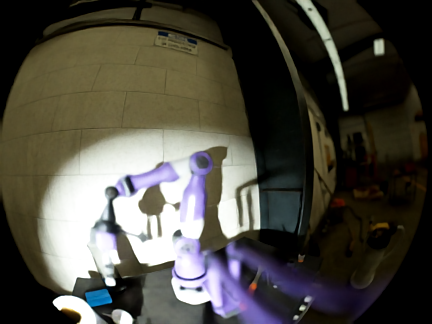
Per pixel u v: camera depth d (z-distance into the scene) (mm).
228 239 704
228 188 750
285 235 735
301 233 597
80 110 358
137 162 505
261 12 592
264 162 905
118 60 457
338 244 1078
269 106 838
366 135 4662
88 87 373
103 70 412
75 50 261
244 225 786
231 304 166
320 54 3804
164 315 157
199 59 765
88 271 251
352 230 1166
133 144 503
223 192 728
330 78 5517
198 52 766
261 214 828
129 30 470
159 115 582
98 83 404
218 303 147
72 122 335
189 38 740
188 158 329
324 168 2422
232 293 70
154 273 356
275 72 744
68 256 211
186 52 707
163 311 173
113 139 453
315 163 1895
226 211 722
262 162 892
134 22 460
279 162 806
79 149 357
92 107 395
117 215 422
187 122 661
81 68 327
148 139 543
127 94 496
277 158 818
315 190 1775
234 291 70
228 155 782
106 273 135
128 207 455
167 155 584
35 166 186
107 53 410
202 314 178
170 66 636
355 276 325
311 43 3310
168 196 561
